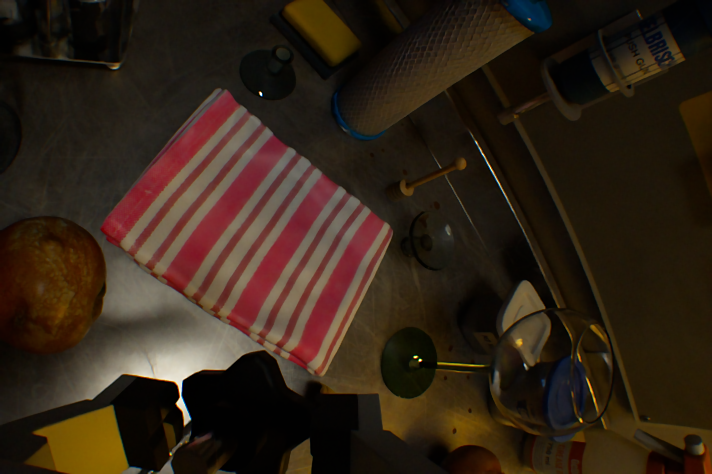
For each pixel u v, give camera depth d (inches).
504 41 10.45
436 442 15.88
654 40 8.12
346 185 16.22
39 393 8.92
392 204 17.28
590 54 9.89
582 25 11.26
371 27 17.52
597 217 14.69
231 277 12.48
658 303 14.03
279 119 15.21
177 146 12.07
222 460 2.57
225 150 13.21
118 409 2.83
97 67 11.68
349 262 14.94
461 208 19.64
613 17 10.31
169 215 11.78
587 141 13.48
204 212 12.49
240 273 12.65
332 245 14.72
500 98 15.33
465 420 17.00
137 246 10.75
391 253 16.69
